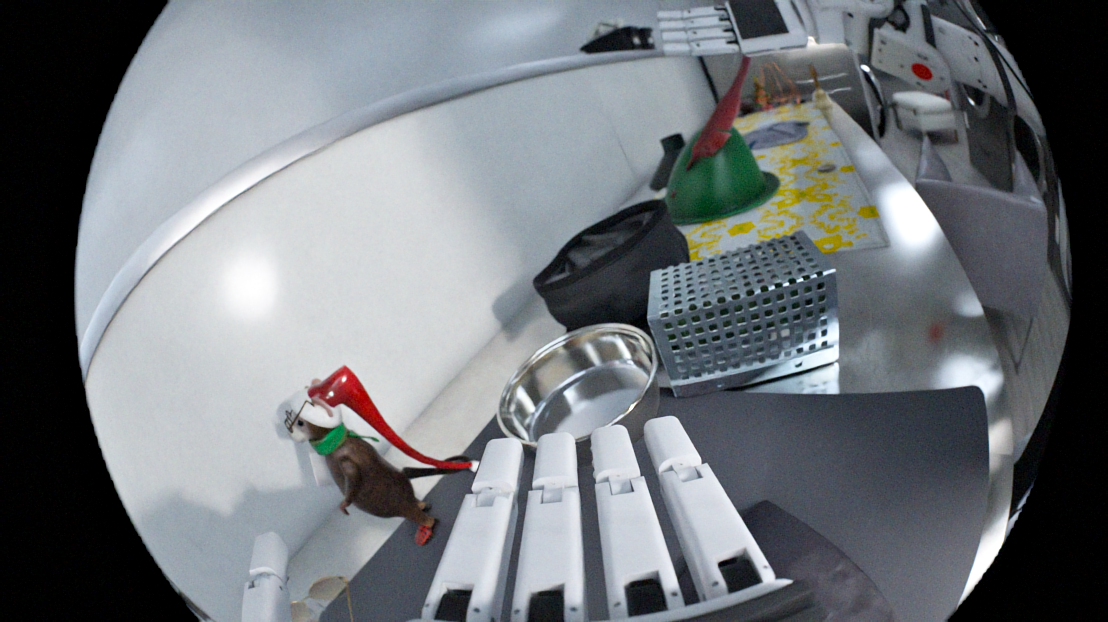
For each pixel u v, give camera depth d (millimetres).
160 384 176
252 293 287
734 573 57
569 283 392
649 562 65
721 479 204
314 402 200
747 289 230
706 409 260
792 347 238
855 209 389
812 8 244
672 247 405
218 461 220
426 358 454
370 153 405
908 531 101
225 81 412
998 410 100
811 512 153
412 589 200
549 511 88
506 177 588
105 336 102
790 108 1131
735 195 539
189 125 361
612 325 334
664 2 2507
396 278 430
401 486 237
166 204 344
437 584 61
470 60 961
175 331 204
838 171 507
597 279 389
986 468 81
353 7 641
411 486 249
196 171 399
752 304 245
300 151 324
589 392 334
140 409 140
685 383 272
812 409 211
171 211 357
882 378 197
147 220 303
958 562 50
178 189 366
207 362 234
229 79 420
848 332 249
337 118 359
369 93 716
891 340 216
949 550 65
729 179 535
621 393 314
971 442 106
